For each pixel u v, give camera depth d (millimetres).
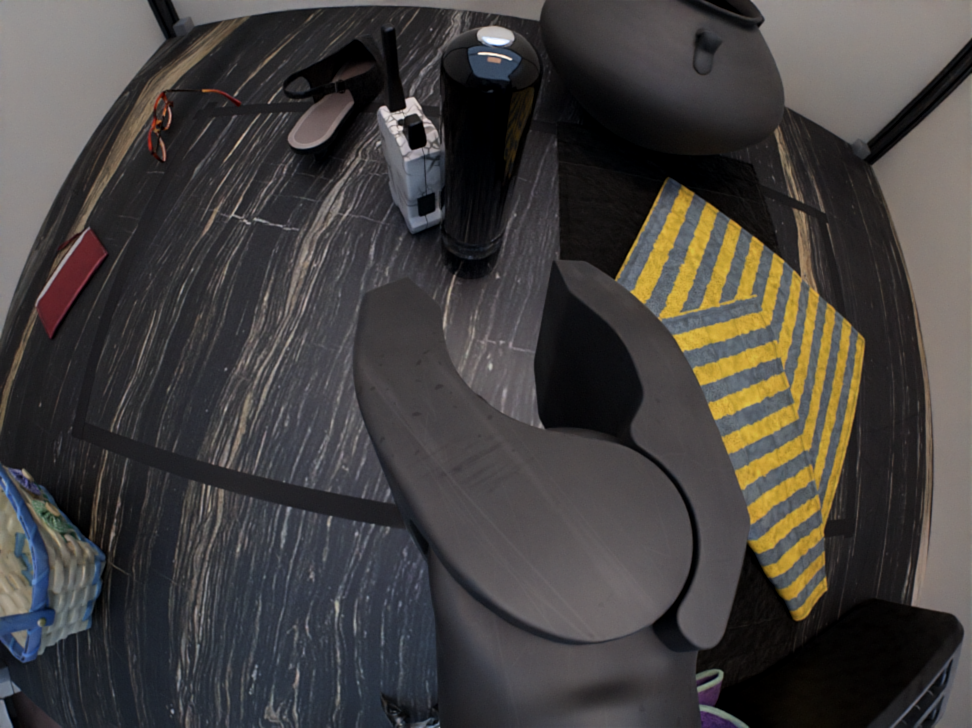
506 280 379
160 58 446
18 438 278
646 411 91
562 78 368
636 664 65
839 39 353
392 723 255
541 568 68
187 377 327
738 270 402
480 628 70
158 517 290
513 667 65
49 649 214
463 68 166
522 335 366
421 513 75
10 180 261
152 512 290
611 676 64
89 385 310
